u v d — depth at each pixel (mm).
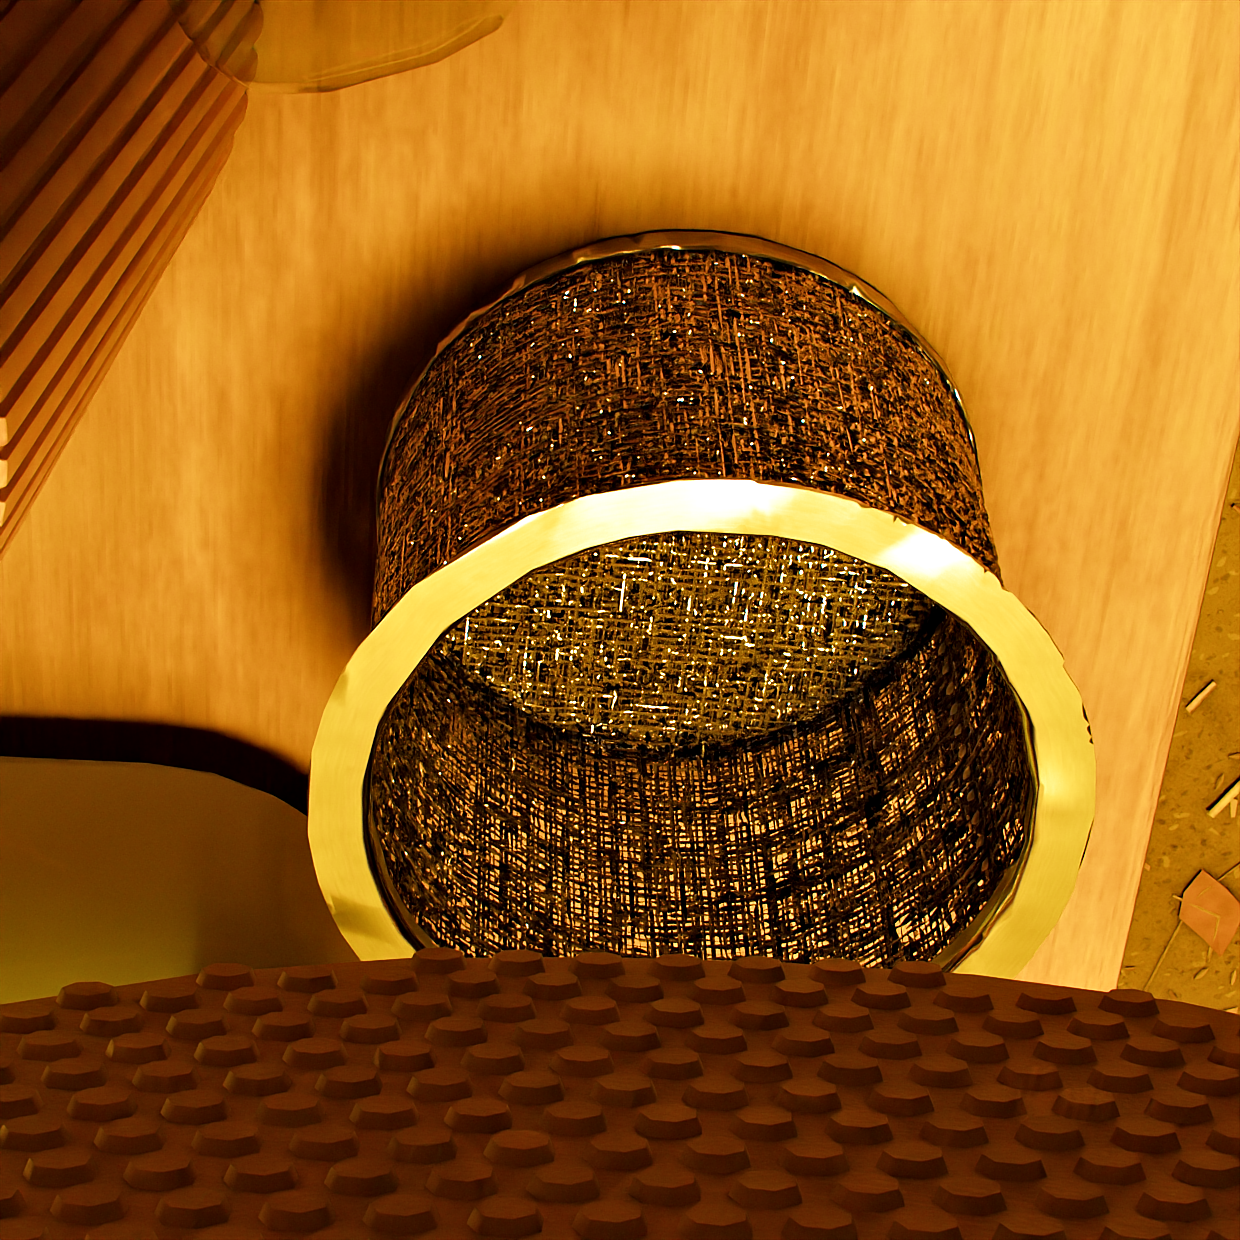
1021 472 344
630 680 355
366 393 336
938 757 335
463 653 352
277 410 337
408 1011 147
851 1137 130
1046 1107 136
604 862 342
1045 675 287
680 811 371
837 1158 126
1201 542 351
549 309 319
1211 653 1388
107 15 259
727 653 353
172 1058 140
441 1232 118
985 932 306
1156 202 325
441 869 321
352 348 333
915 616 351
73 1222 118
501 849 334
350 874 298
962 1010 151
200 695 359
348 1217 120
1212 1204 124
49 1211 120
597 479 286
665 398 297
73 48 249
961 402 335
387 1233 118
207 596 351
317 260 326
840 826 341
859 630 356
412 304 330
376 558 328
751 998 152
